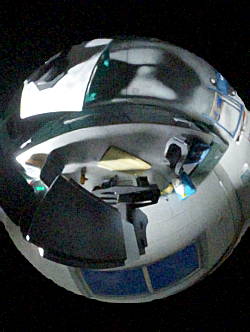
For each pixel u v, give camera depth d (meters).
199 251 0.324
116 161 0.357
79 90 0.212
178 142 0.277
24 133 0.539
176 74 0.441
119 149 0.312
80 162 0.326
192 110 0.922
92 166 0.360
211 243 0.264
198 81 0.396
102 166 0.357
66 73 0.106
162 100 0.831
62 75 0.102
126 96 0.765
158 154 0.384
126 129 0.260
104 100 0.758
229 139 0.677
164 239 0.461
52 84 0.113
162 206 0.657
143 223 0.101
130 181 0.518
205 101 0.696
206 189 0.731
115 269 0.290
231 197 0.543
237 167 0.557
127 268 0.300
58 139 0.218
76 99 0.243
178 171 0.313
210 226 0.418
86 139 0.255
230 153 0.733
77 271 0.234
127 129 0.260
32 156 0.212
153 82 0.614
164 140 0.322
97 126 0.234
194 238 0.398
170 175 0.538
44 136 0.298
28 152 0.187
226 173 0.904
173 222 0.550
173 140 0.293
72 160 0.306
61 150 0.255
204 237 0.383
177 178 0.491
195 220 0.520
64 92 0.188
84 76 0.161
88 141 0.263
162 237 0.475
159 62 0.324
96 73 0.351
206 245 0.294
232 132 0.526
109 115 0.400
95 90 0.507
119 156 0.337
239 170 0.497
